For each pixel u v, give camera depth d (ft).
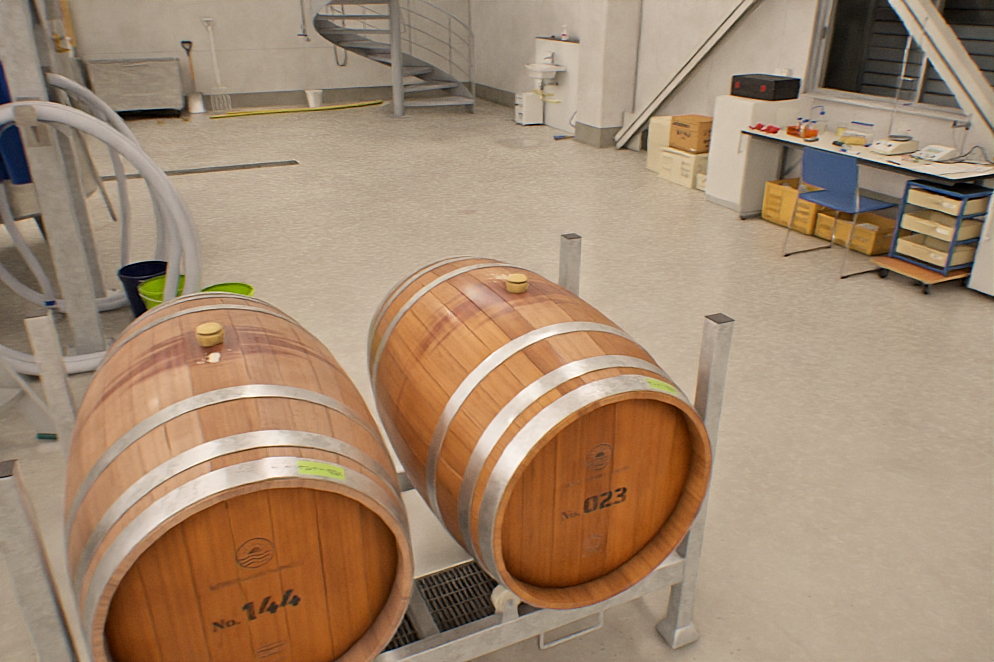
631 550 6.177
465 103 37.105
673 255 17.664
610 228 19.633
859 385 11.903
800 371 12.333
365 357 12.760
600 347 5.654
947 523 8.837
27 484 9.484
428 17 40.973
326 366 5.790
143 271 14.352
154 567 4.392
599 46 28.169
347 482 4.565
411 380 6.212
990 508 9.094
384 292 15.479
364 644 5.248
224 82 37.922
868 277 16.352
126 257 14.543
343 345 13.185
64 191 11.602
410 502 9.172
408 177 24.839
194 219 20.297
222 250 17.917
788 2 21.699
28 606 4.326
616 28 27.802
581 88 29.818
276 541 4.682
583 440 5.473
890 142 16.803
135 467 4.481
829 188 16.061
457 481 5.483
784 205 19.683
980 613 7.565
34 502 9.154
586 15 28.606
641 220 20.315
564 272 7.989
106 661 4.294
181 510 4.145
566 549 5.839
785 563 8.216
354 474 4.676
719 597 7.755
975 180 15.443
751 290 15.632
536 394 5.278
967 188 15.070
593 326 5.928
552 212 21.016
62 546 8.436
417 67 38.851
